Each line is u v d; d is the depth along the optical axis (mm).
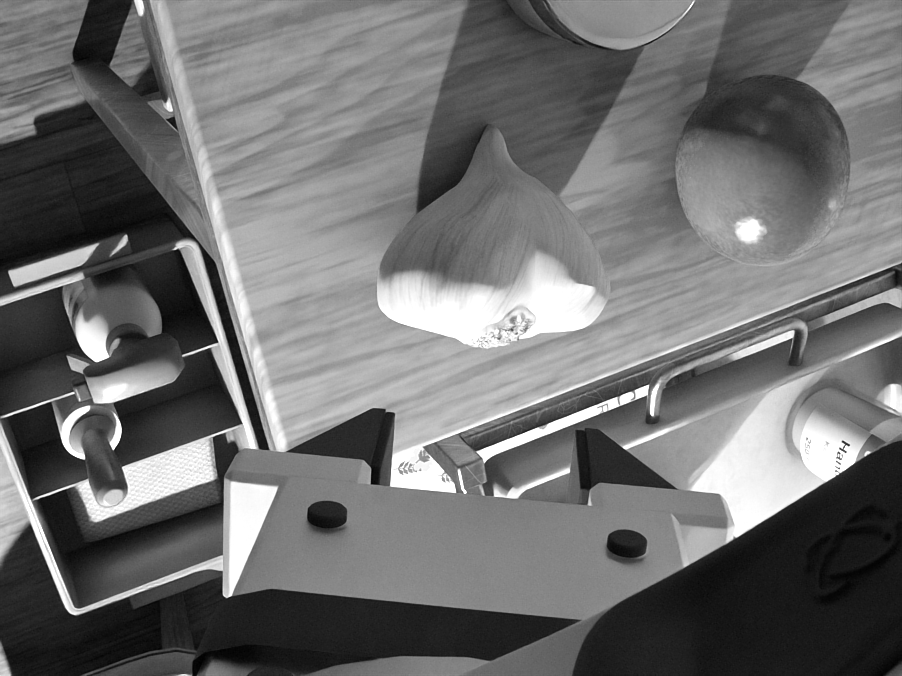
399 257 350
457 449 669
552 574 174
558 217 353
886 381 794
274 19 347
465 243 341
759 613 79
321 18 352
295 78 355
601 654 83
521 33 378
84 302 990
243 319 376
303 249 373
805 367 716
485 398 417
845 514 80
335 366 391
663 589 86
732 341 682
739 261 397
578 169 401
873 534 76
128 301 984
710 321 443
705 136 379
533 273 350
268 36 348
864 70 434
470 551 179
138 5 801
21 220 1066
